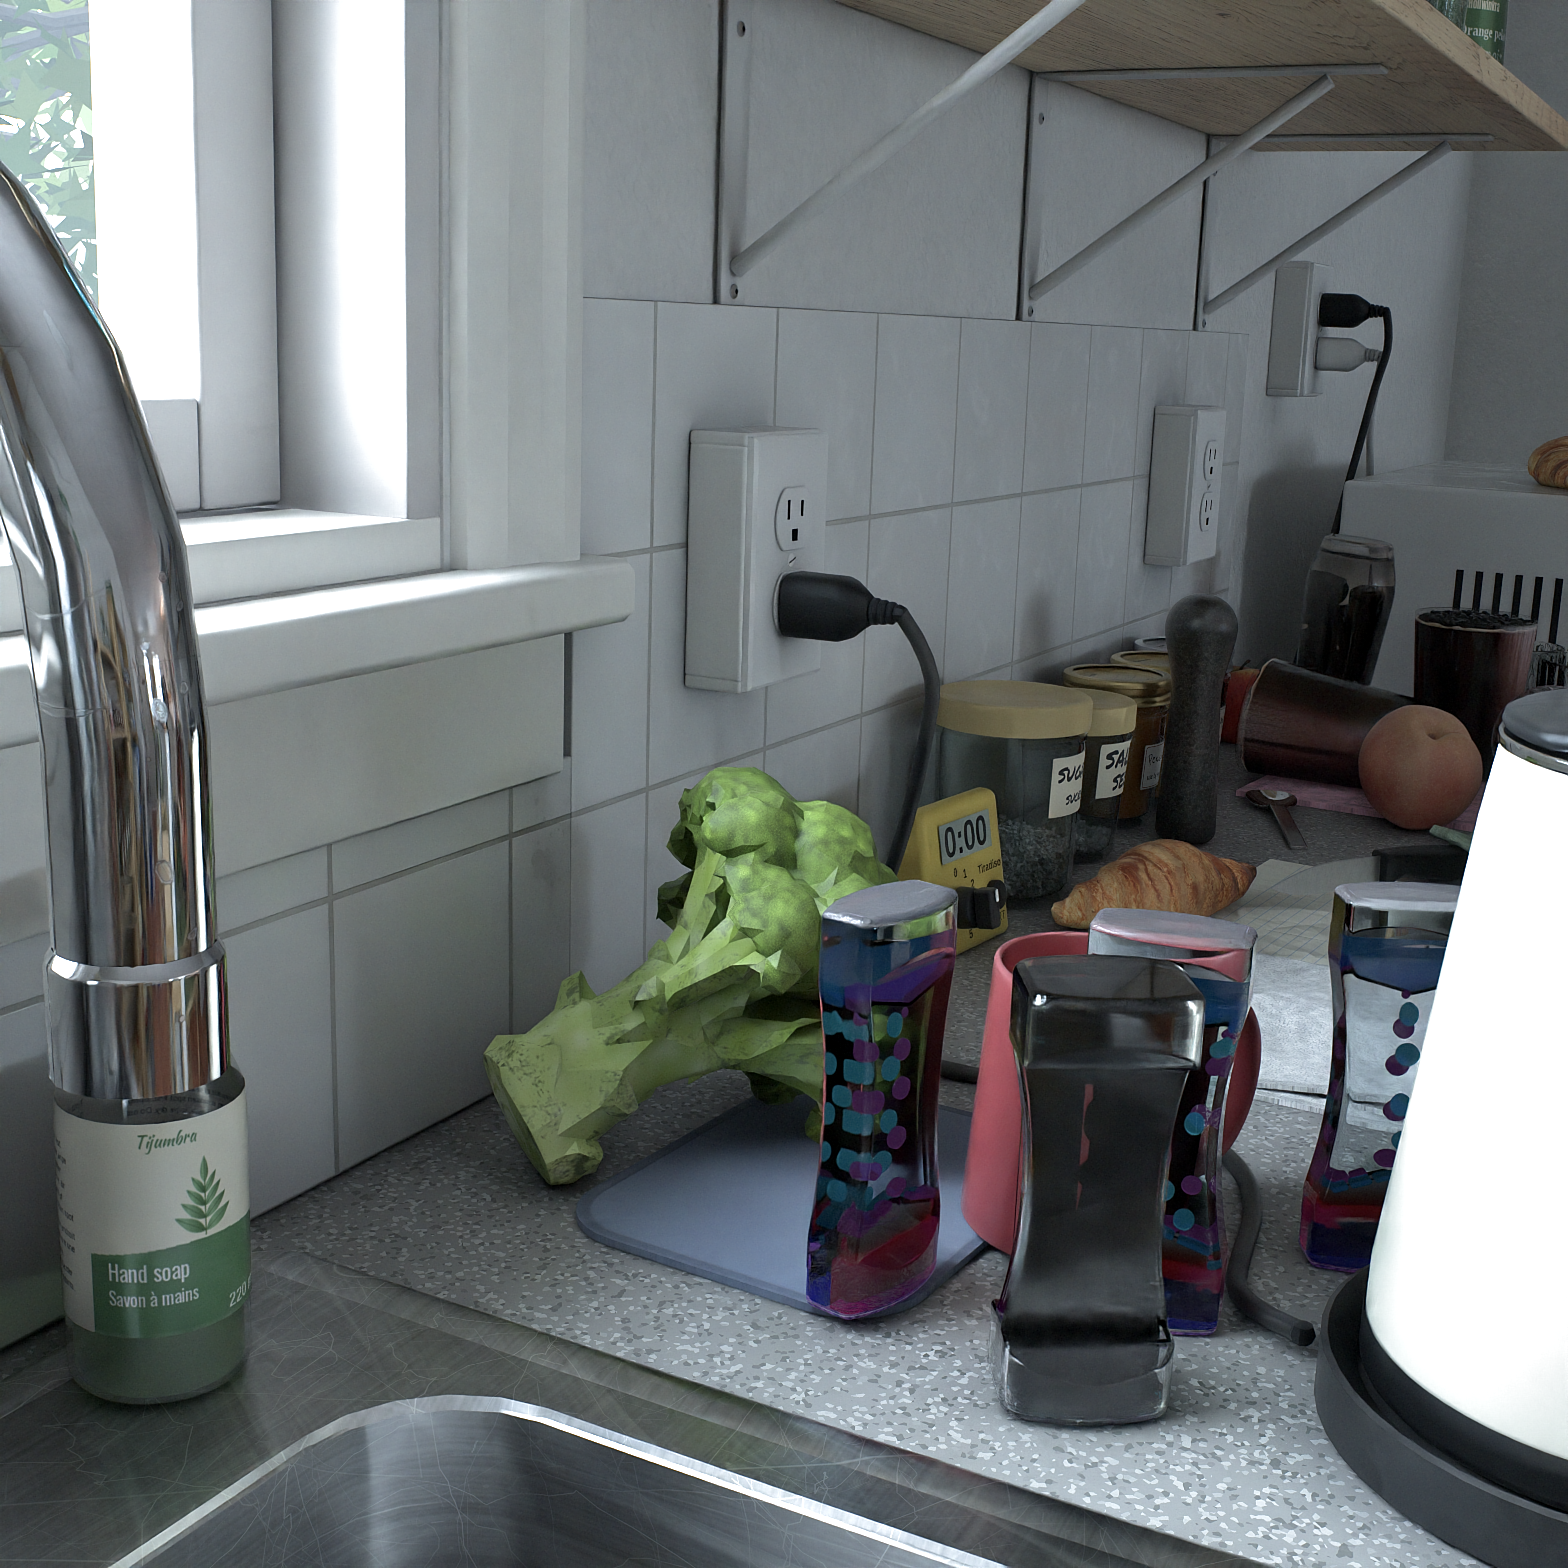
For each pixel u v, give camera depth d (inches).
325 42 27.55
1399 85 45.51
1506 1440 20.28
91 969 10.49
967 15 38.07
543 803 31.86
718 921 29.29
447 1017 30.34
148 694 10.27
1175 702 48.57
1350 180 74.38
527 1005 32.25
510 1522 22.74
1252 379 66.08
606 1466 22.04
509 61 28.08
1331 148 60.56
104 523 10.10
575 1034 28.17
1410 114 50.98
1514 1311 20.16
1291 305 66.77
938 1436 22.34
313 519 27.96
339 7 27.32
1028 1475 21.62
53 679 10.20
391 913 28.78
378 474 28.51
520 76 28.42
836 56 37.64
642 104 32.11
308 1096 27.68
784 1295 25.24
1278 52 41.23
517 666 30.44
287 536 26.20
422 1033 29.84
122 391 10.35
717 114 34.17
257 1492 20.94
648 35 31.98
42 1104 23.36
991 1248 27.04
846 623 34.56
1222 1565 19.84
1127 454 54.84
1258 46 40.52
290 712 26.05
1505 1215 20.26
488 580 28.29
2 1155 22.92
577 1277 25.81
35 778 22.41
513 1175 28.83
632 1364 23.38
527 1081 27.74
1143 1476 21.66
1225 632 47.66
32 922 22.66
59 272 10.33
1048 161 47.70
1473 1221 20.62
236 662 23.77
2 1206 23.02
